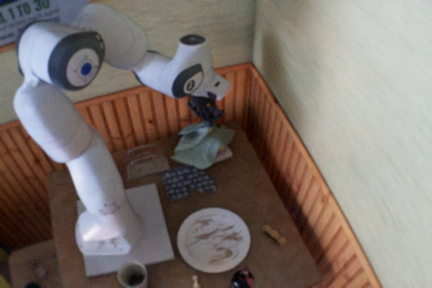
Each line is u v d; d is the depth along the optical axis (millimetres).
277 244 1100
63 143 677
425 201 586
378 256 783
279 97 1152
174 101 1331
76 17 638
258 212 1171
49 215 1614
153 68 939
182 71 913
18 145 1221
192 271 1046
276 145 1291
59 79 555
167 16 1046
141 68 948
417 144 580
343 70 759
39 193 1468
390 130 651
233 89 1382
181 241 1093
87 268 1023
